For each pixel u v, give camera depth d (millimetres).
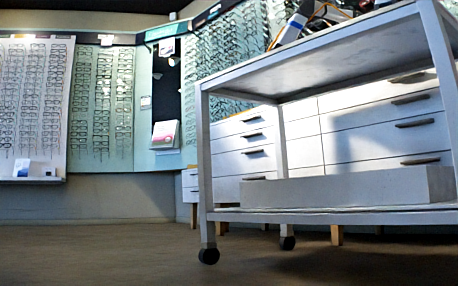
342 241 1420
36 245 1591
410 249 1182
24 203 2864
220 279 925
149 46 3339
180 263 1176
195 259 1252
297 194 988
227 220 1082
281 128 1475
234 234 2065
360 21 801
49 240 1811
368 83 1211
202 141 1208
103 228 2642
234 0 2702
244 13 2586
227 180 1933
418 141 1158
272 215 951
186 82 2937
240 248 1494
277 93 1409
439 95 1108
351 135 1369
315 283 830
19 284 817
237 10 2711
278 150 1461
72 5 3234
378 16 764
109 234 2185
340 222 798
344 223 790
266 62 1020
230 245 1599
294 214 898
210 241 1150
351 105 1378
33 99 2968
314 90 1355
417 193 741
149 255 1354
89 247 1572
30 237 1930
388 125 1250
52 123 2981
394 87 1240
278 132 1470
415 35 873
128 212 3118
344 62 1079
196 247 1564
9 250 1393
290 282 857
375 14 768
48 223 2881
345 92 1404
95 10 3379
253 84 1283
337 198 892
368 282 795
